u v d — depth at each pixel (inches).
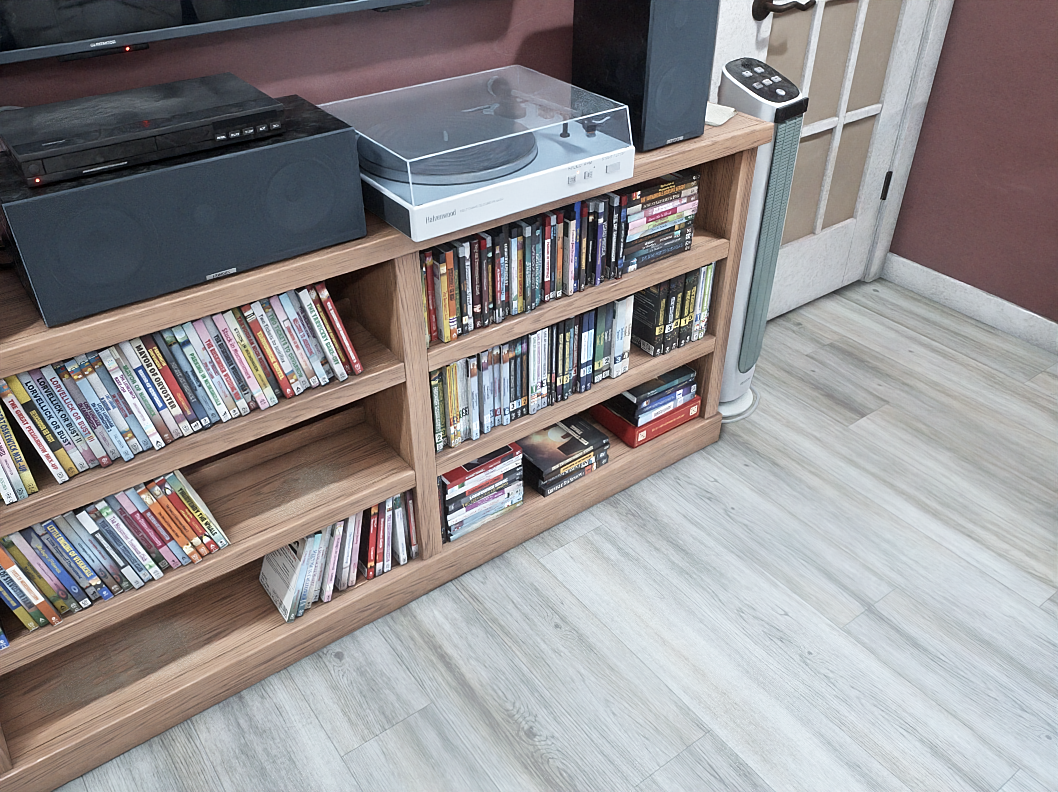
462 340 61.32
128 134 43.23
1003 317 103.67
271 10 52.19
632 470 80.86
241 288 48.75
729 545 75.95
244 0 51.04
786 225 99.70
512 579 72.84
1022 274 100.64
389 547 67.74
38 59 48.72
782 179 77.35
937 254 108.28
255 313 51.39
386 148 51.03
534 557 74.85
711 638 67.90
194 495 56.85
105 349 46.77
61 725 58.05
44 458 47.82
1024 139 95.37
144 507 53.09
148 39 48.94
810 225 102.57
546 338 67.08
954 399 93.27
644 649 67.07
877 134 100.87
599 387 73.11
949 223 105.62
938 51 98.92
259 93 48.52
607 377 74.18
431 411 62.69
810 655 66.60
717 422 85.79
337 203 50.50
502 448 71.73
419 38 61.60
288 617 64.43
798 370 97.77
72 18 46.42
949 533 77.09
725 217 73.53
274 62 56.43
